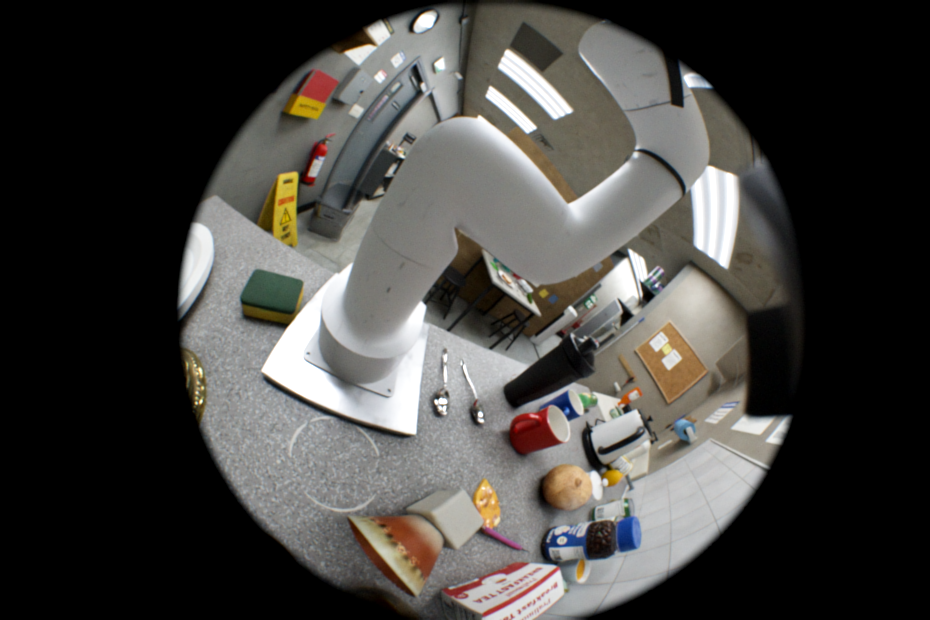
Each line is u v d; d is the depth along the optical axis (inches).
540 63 22.93
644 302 82.43
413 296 5.58
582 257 4.89
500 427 12.12
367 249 4.17
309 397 4.46
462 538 3.32
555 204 4.14
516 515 6.95
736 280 28.28
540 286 98.09
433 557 2.04
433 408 9.61
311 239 40.64
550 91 38.66
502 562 3.68
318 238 43.59
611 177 4.57
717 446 7.46
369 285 4.62
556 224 4.32
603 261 92.49
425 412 9.05
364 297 4.85
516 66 29.55
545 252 4.76
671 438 28.09
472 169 3.15
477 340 81.57
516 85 44.76
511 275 78.17
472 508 4.81
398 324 6.36
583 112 40.91
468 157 2.98
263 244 4.92
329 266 43.26
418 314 8.90
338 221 45.81
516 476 9.53
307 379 4.79
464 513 4.40
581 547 3.86
